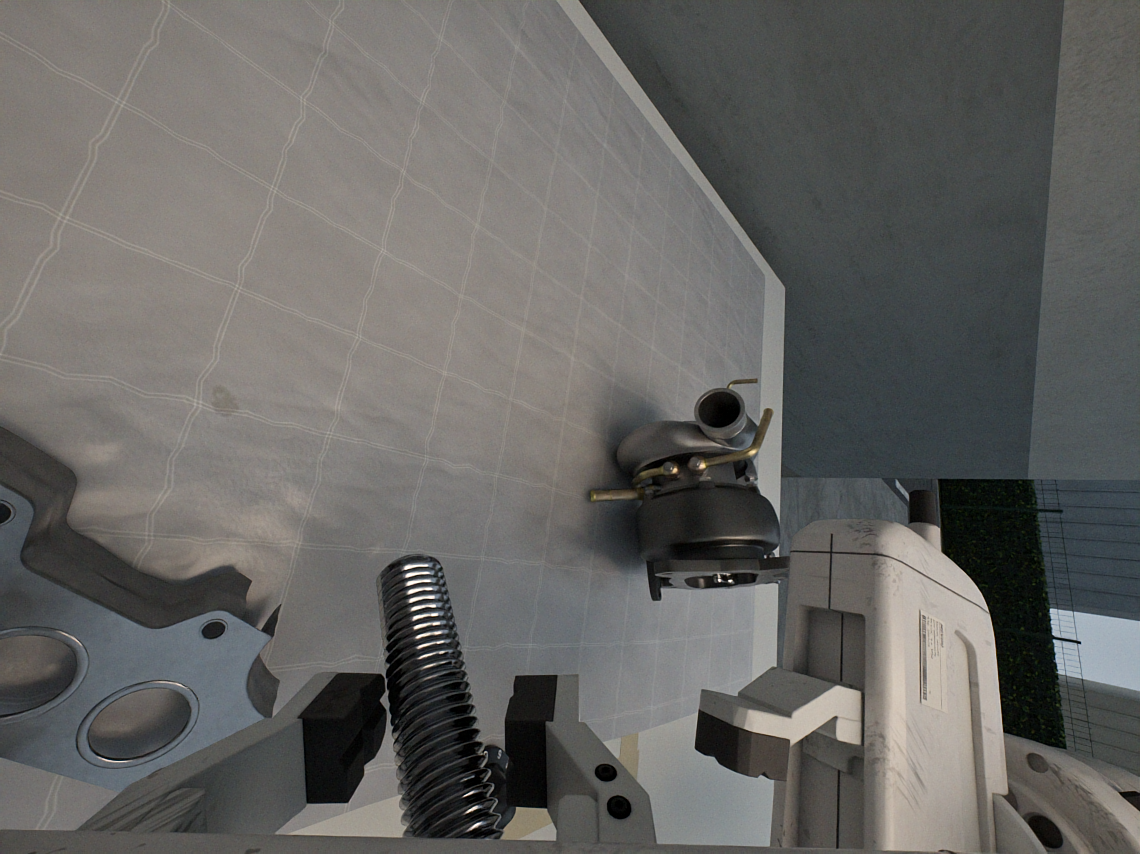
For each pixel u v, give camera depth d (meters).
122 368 0.229
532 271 0.443
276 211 0.285
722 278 0.768
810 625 0.158
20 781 0.197
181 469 0.243
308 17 0.307
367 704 0.097
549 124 0.477
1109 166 0.672
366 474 0.313
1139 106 0.592
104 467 0.222
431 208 0.366
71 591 0.186
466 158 0.395
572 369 0.475
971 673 0.153
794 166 0.755
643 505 0.438
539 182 0.459
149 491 0.233
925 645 0.138
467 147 0.397
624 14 0.585
